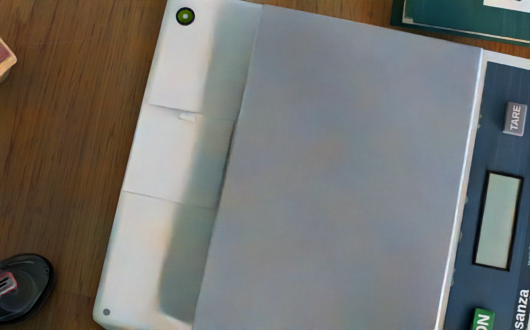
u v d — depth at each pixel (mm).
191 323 732
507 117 763
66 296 798
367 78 762
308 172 746
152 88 770
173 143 759
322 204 740
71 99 834
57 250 806
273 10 773
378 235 736
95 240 808
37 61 841
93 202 815
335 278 729
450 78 762
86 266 803
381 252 733
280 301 725
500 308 735
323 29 770
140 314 733
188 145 759
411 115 756
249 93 758
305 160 748
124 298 735
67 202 815
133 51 843
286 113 755
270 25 770
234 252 732
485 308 735
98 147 825
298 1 854
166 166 755
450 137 752
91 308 796
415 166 747
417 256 732
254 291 726
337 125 754
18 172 820
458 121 755
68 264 804
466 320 733
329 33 769
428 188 744
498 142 763
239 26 782
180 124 762
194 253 743
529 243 746
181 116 761
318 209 740
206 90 770
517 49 846
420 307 724
